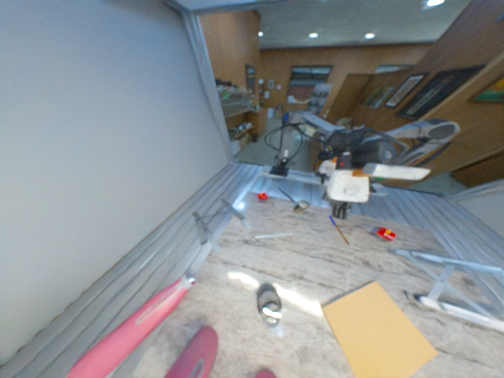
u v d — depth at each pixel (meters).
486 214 0.514
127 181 0.331
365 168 0.203
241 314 0.292
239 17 1.756
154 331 0.270
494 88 0.723
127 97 0.279
